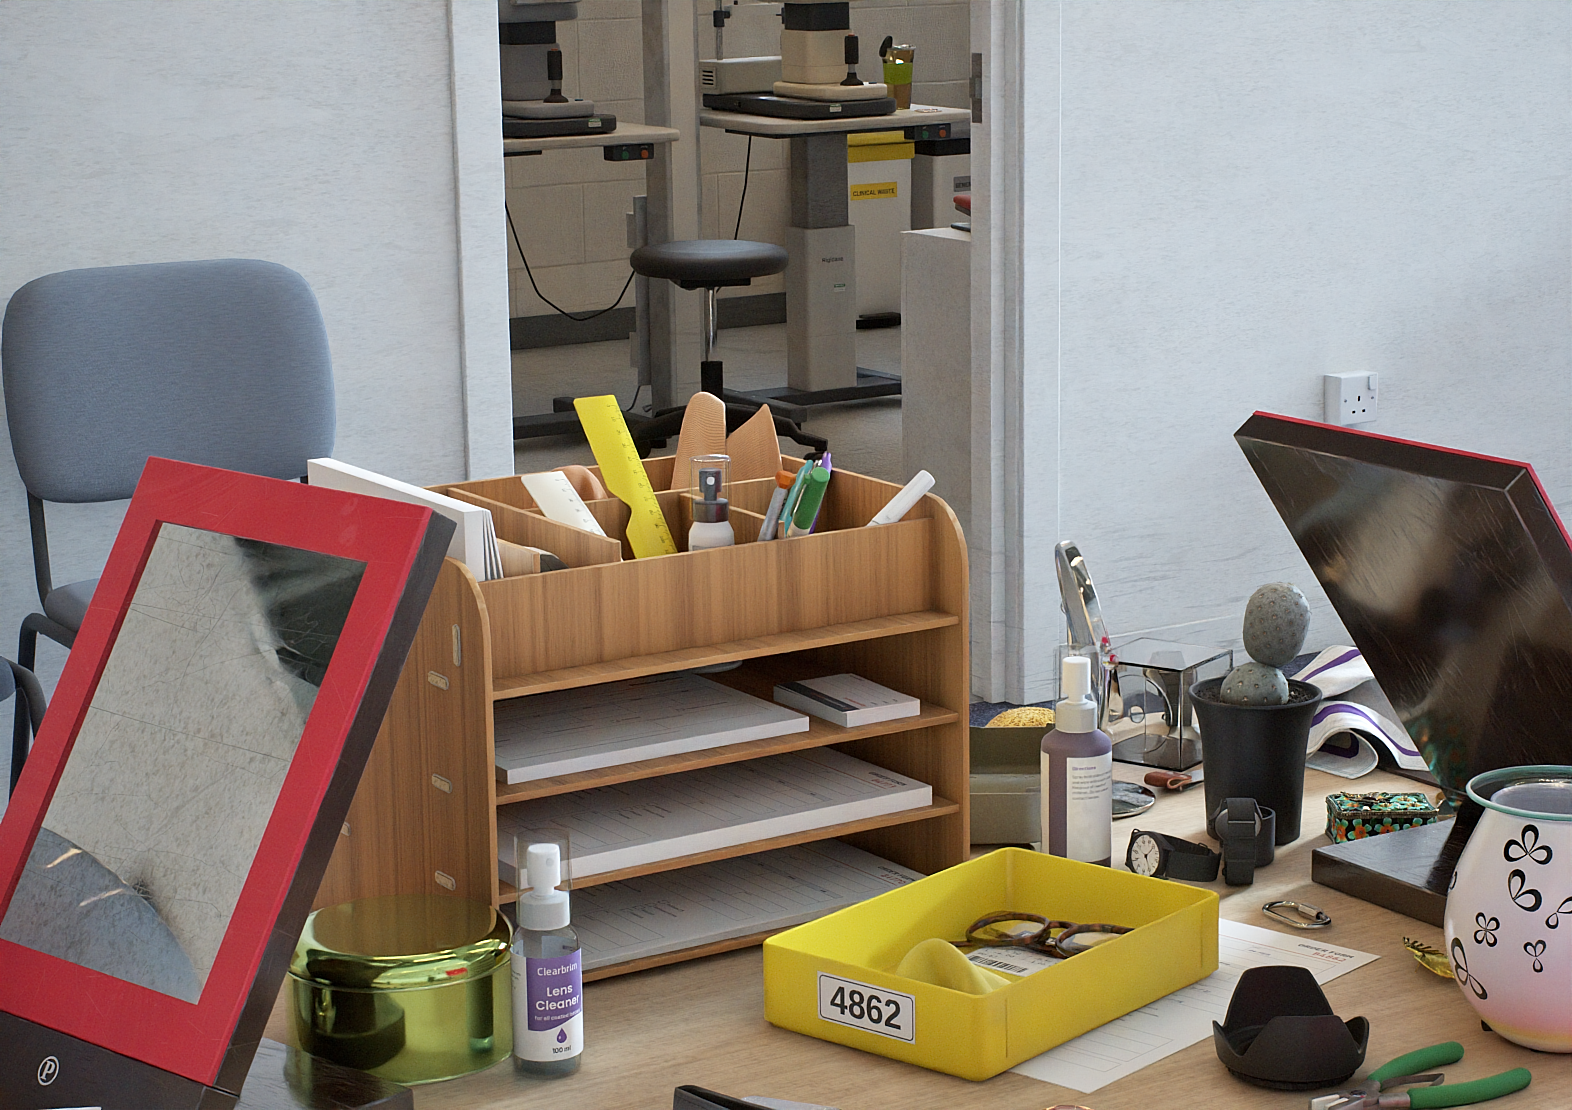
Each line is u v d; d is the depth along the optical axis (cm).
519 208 961.4
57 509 467.3
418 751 203.5
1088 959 193.1
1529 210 609.1
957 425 596.2
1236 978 203.6
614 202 977.8
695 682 219.7
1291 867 225.4
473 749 197.3
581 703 214.8
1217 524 581.7
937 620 212.5
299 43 475.3
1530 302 613.1
